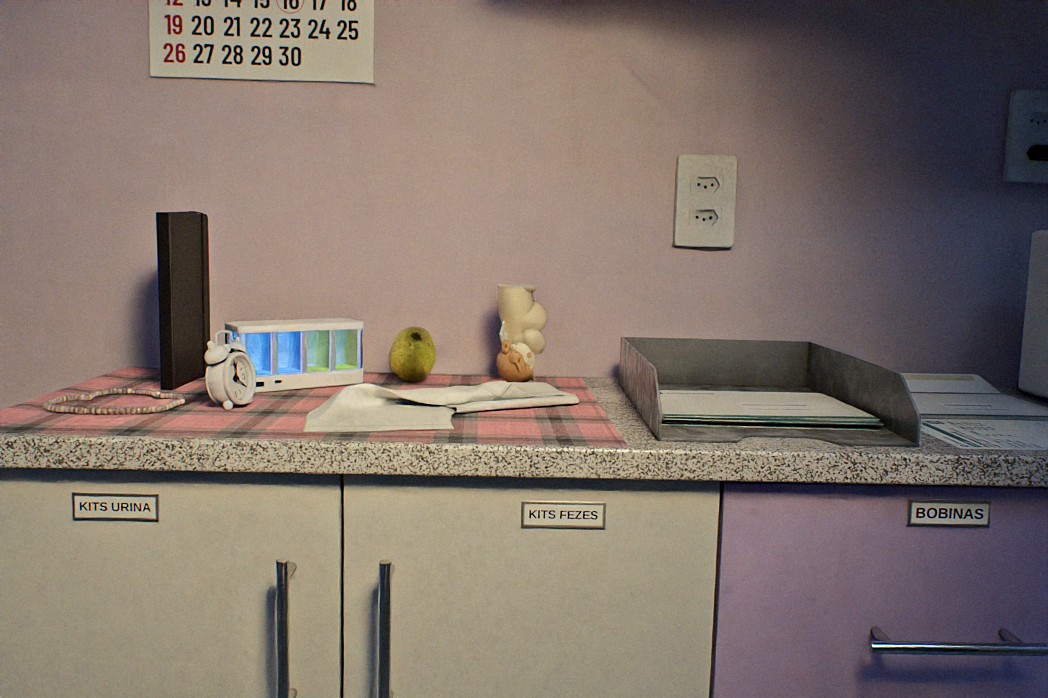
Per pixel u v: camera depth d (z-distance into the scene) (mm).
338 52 1233
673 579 888
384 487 871
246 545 874
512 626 890
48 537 869
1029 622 903
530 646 893
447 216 1268
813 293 1293
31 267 1262
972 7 1251
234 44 1229
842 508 884
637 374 1044
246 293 1274
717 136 1264
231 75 1233
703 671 900
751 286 1290
